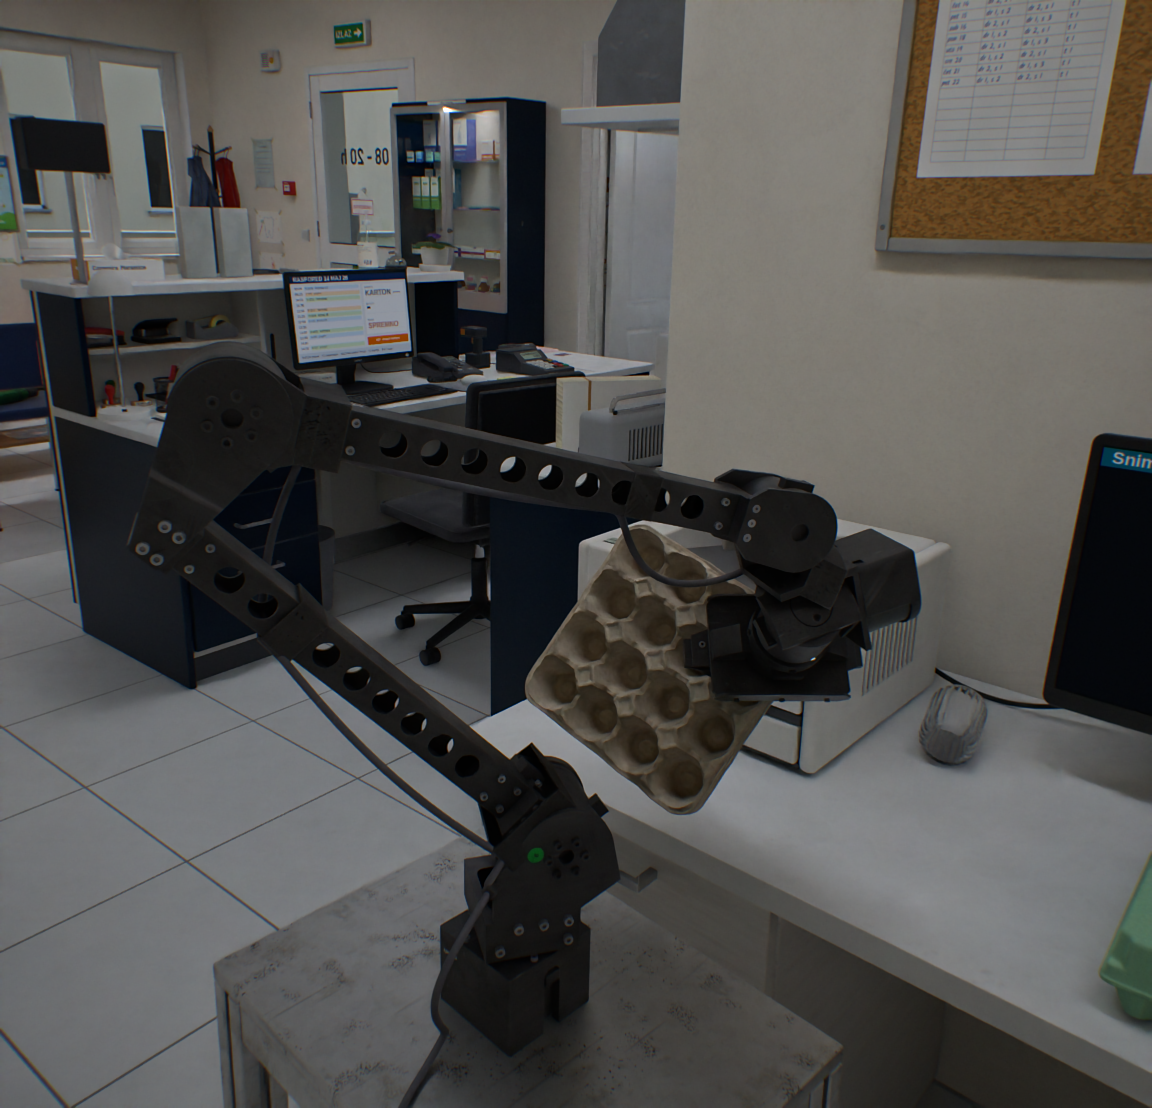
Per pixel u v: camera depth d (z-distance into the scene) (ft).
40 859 7.582
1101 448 3.730
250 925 6.914
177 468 2.027
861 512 5.063
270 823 8.008
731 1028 2.711
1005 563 4.670
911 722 4.454
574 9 17.840
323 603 11.956
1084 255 4.160
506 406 9.721
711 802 3.826
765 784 3.953
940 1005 5.255
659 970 2.901
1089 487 3.771
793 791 3.911
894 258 4.698
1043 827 3.738
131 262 10.575
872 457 4.965
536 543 6.659
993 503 4.646
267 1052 2.767
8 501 16.055
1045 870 3.500
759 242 5.109
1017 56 4.184
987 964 3.067
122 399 10.332
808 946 3.828
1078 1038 2.822
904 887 3.389
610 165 18.536
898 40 4.498
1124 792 3.977
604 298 19.759
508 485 2.310
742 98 5.012
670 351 5.585
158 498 2.034
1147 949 2.806
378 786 8.513
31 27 22.023
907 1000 4.839
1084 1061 2.826
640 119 5.672
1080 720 4.515
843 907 3.285
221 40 24.282
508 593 6.934
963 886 3.404
